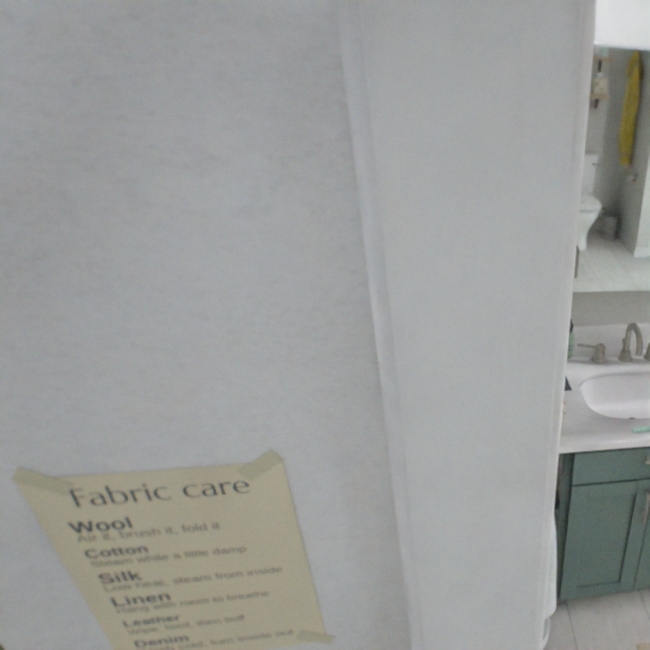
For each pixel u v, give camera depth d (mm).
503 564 578
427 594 578
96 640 624
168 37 363
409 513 520
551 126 364
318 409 529
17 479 501
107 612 605
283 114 399
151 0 352
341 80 395
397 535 635
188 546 581
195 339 470
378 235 382
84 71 363
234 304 462
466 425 476
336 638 706
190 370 483
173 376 483
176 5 356
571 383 2024
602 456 1831
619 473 1888
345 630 702
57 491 516
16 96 363
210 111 389
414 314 413
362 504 601
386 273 393
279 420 527
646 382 2197
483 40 331
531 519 552
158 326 458
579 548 2047
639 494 1962
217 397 502
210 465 536
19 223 400
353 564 645
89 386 472
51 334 444
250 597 637
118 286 436
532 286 421
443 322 421
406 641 738
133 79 371
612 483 1906
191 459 529
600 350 2131
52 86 364
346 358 508
